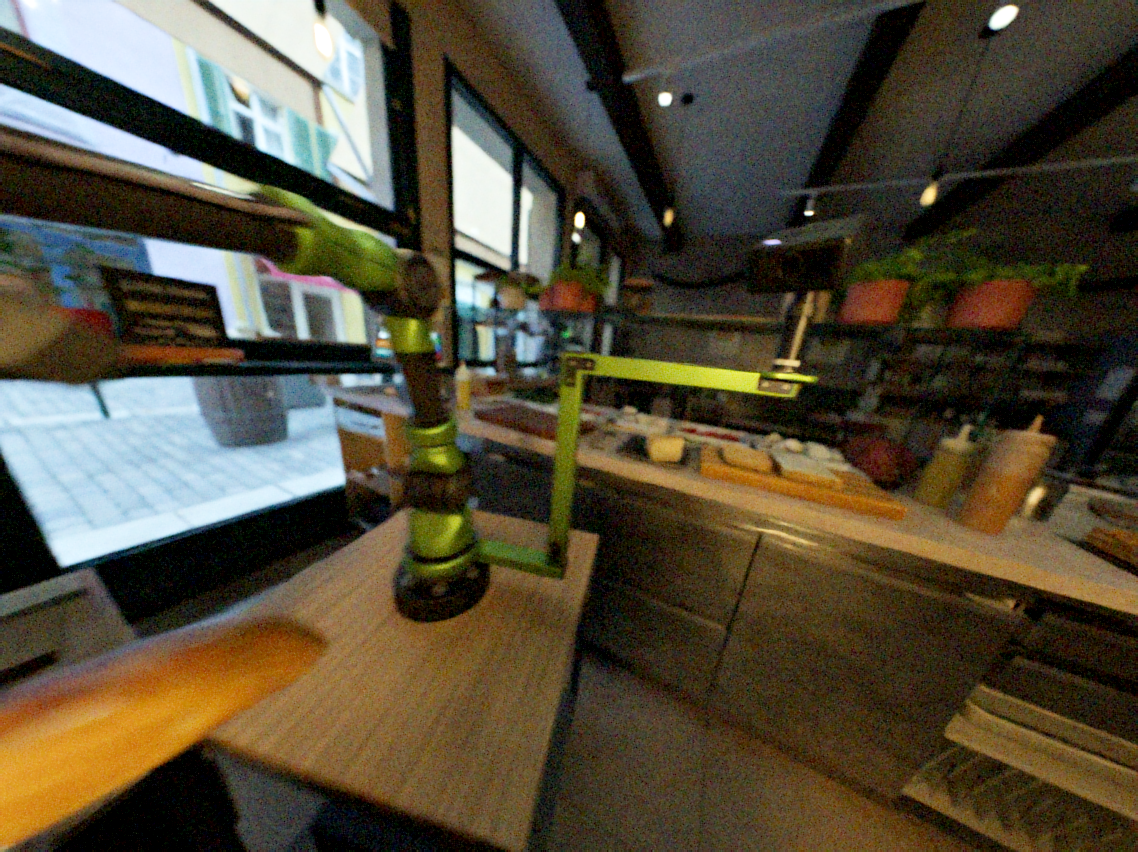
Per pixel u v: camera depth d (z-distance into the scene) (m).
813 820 0.838
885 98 2.028
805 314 0.348
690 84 2.079
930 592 0.657
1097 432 2.973
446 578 0.520
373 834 0.581
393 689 0.399
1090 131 2.108
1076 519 0.828
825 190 2.758
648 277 4.947
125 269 0.948
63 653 0.669
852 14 1.418
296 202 0.232
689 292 4.736
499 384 1.862
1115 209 2.895
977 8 1.506
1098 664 0.572
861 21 1.612
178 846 0.569
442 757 0.340
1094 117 1.825
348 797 0.317
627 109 2.150
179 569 1.237
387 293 0.333
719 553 0.845
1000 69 1.774
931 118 2.140
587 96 2.265
